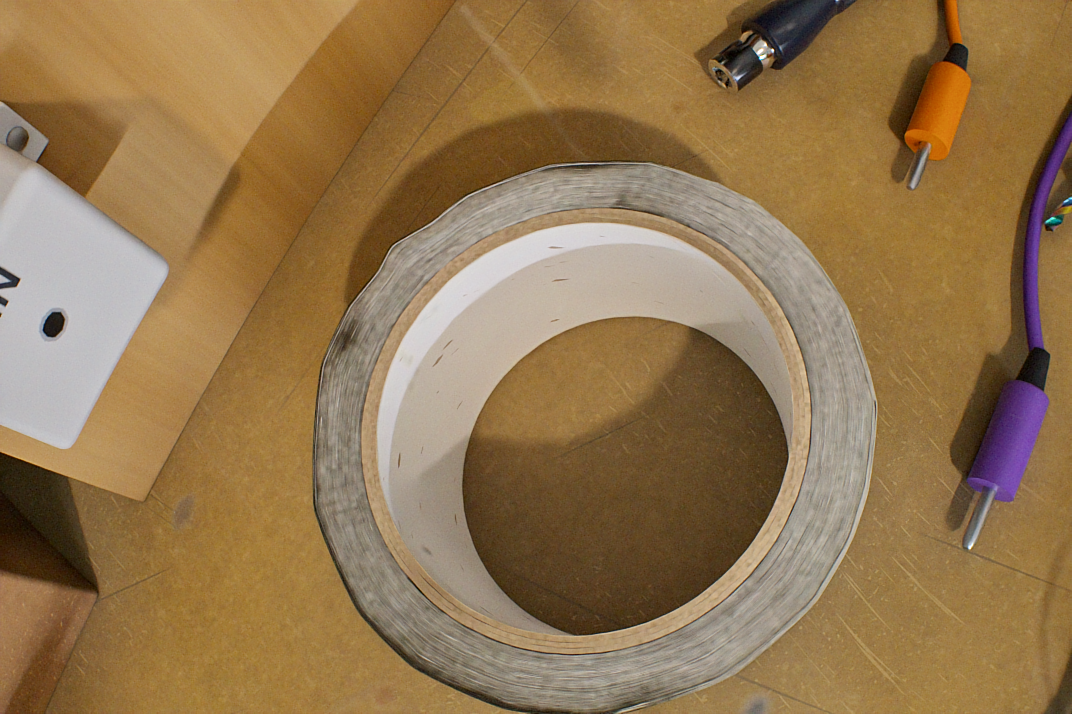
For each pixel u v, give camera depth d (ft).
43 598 0.678
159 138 0.619
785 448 0.628
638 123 0.751
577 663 0.465
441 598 0.497
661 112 0.748
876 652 0.561
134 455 0.730
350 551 0.522
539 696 0.464
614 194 0.552
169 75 0.600
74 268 0.428
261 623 0.694
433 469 0.629
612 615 0.623
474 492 0.683
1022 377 0.565
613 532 0.643
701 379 0.663
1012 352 0.599
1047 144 0.640
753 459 0.632
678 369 0.670
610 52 0.784
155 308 0.688
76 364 0.454
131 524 0.762
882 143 0.683
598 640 0.466
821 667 0.569
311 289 0.787
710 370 0.663
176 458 0.770
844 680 0.561
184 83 0.616
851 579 0.584
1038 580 0.540
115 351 0.477
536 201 0.565
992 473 0.542
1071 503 0.550
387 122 0.827
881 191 0.670
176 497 0.757
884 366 0.626
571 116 0.771
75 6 0.500
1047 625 0.527
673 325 0.683
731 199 0.530
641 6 0.793
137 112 0.589
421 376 0.597
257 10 0.645
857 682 0.558
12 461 0.832
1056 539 0.545
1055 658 0.517
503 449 0.688
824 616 0.581
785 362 0.487
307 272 0.794
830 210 0.677
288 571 0.703
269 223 0.769
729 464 0.636
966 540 0.546
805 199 0.686
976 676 0.533
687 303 0.630
